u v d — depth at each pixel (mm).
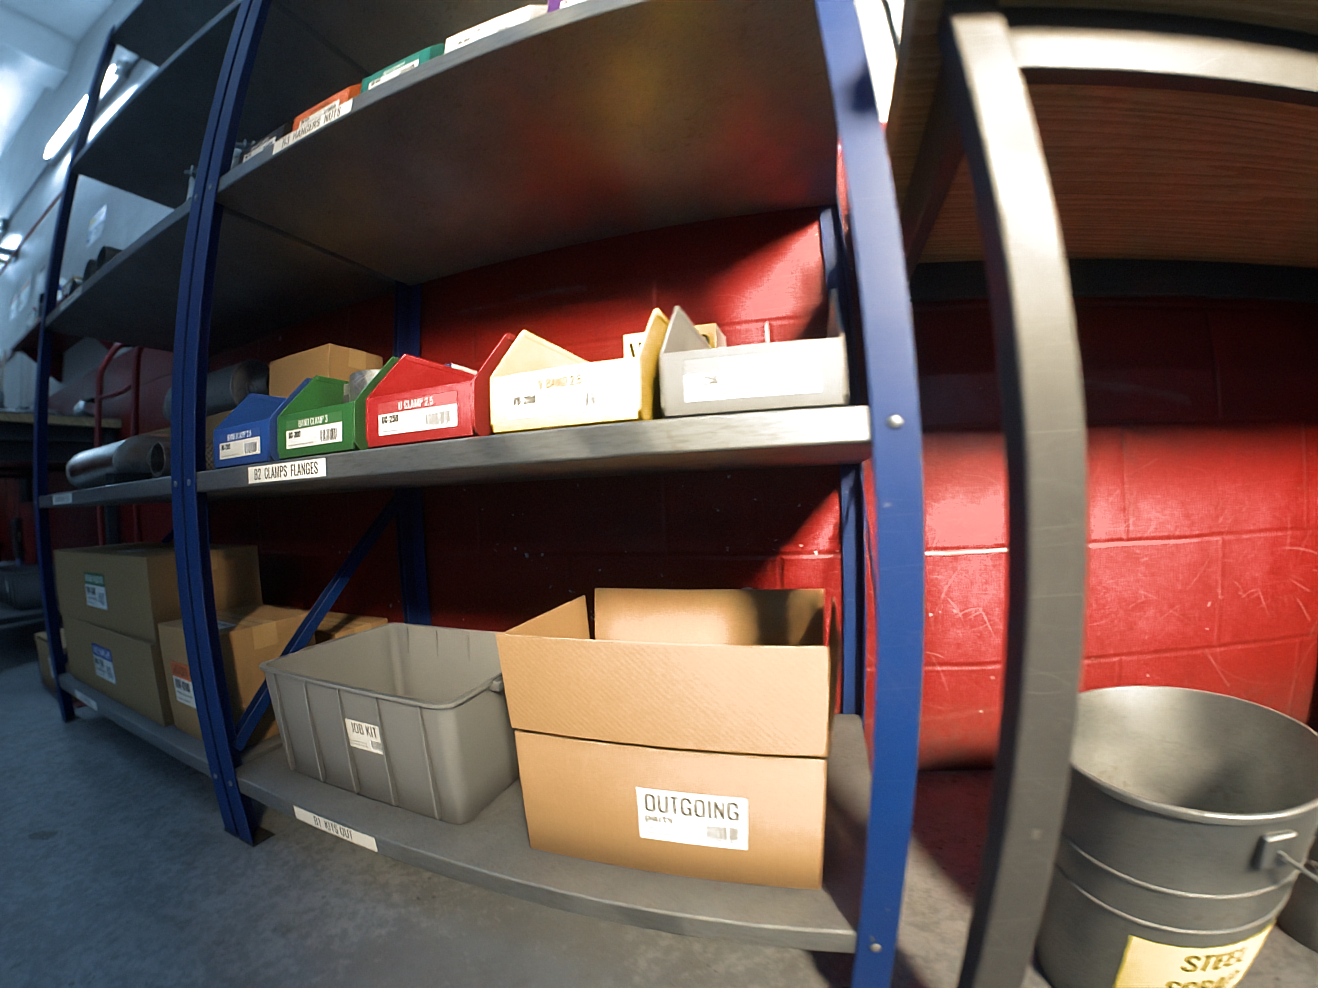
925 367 809
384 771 577
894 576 363
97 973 306
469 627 1053
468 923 516
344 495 1145
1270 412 636
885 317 359
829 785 627
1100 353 726
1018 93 263
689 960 470
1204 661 679
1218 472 670
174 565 773
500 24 463
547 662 491
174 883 479
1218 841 247
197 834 592
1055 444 270
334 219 739
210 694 598
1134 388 711
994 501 784
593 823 497
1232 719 388
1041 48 264
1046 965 370
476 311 1031
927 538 815
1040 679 274
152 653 710
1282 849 219
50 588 868
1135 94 324
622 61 490
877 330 361
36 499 836
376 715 564
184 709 697
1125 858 300
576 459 432
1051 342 268
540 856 506
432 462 471
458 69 471
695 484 917
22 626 1570
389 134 561
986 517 788
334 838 651
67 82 2095
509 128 590
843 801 587
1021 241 270
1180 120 340
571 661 484
